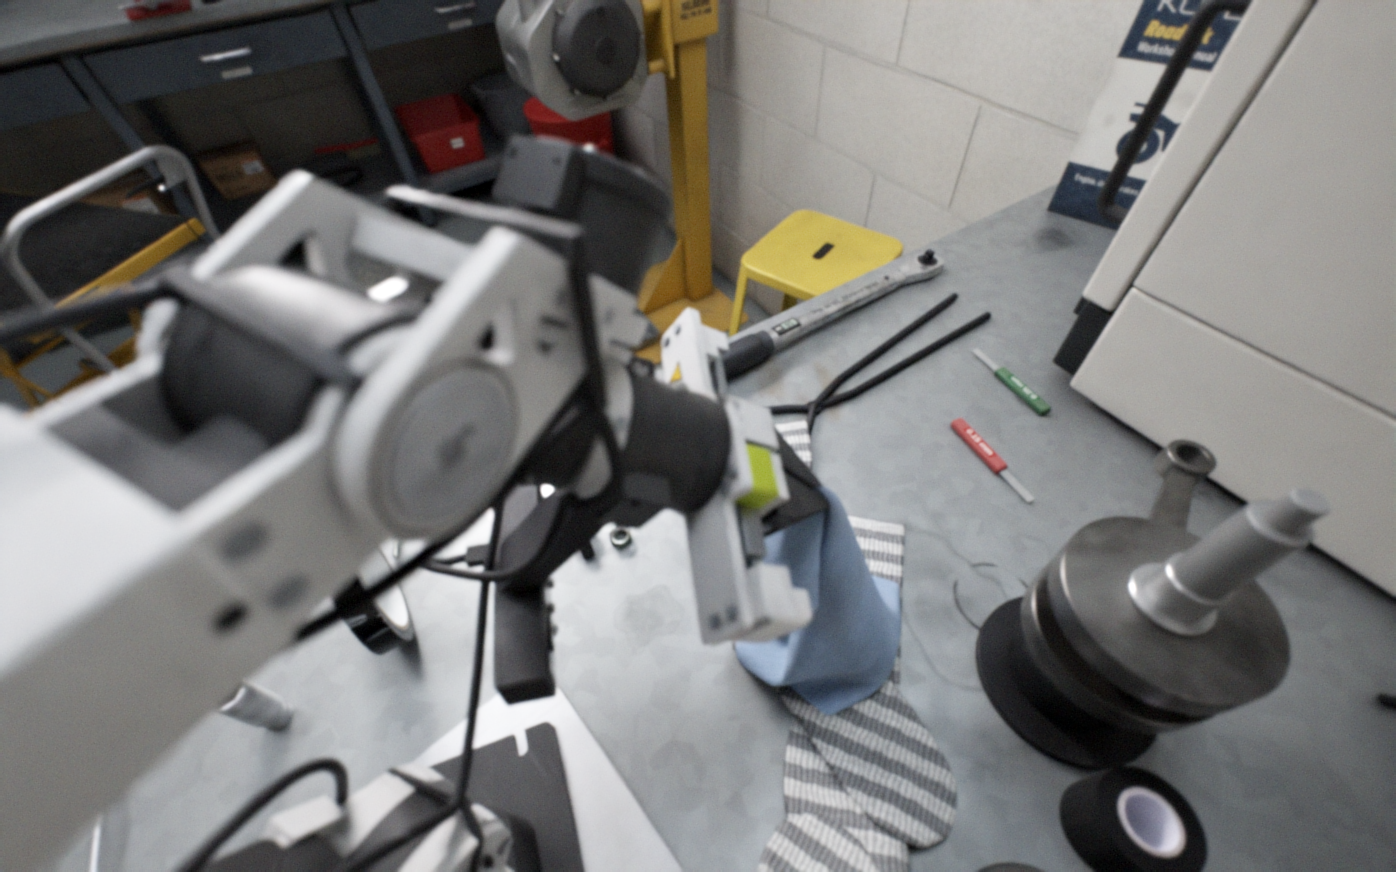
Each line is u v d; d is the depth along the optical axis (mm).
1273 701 420
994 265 769
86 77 1794
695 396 247
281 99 2559
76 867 392
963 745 411
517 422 155
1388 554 439
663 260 2371
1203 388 495
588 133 2252
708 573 237
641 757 417
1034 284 739
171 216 1510
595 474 216
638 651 466
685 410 235
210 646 106
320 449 116
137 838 401
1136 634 319
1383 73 341
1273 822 375
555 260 146
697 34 1514
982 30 1042
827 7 1305
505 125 2703
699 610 236
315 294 135
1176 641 316
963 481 554
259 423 121
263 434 118
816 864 364
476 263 130
